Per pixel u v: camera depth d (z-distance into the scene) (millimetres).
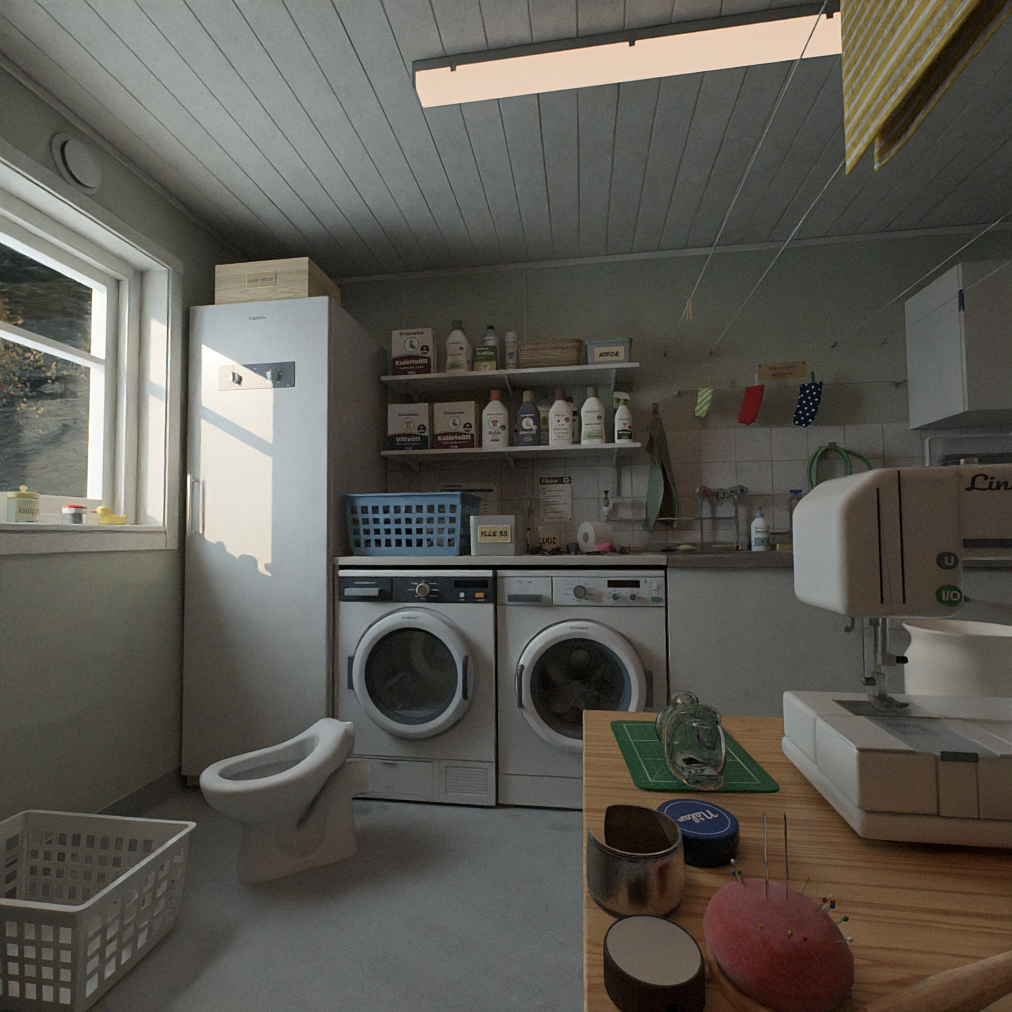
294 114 1666
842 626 1759
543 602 1905
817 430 2356
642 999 255
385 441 2590
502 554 1948
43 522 1658
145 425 2014
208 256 2257
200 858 1620
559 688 2106
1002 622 1691
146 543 1899
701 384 2438
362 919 1356
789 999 247
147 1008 1104
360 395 2304
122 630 1809
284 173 1936
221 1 1314
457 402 2374
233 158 1858
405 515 2023
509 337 2468
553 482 2515
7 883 1438
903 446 2302
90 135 1705
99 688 1721
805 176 1976
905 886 352
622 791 486
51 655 1567
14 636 1466
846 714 463
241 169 1914
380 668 2229
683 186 2027
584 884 358
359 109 1649
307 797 1534
